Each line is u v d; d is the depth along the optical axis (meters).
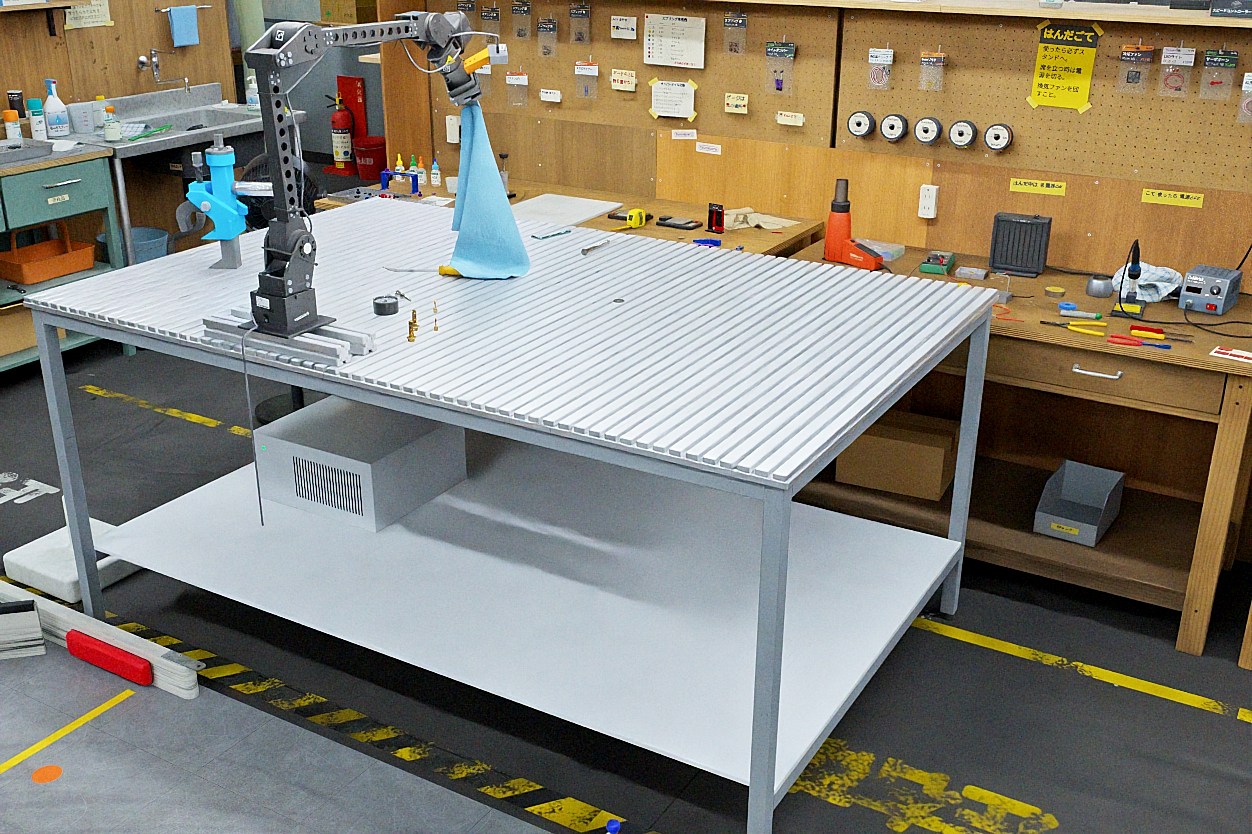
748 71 3.918
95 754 2.800
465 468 3.552
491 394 2.383
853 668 2.708
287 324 2.568
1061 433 3.780
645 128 4.164
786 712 2.562
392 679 3.070
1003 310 3.247
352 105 8.460
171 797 2.669
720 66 3.960
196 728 2.888
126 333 2.807
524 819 2.611
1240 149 3.296
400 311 2.847
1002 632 3.276
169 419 4.562
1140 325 3.140
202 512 3.370
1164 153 3.391
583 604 2.946
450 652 2.758
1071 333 3.081
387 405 2.474
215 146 3.053
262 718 2.924
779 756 2.432
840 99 3.797
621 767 2.767
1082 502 3.591
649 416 2.300
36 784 2.706
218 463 4.216
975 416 3.107
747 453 2.149
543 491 3.496
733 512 3.384
